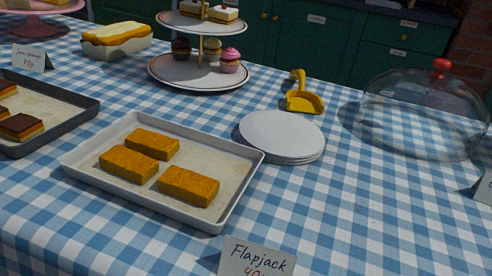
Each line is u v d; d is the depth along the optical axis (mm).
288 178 566
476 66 1837
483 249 485
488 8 1700
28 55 776
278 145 594
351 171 606
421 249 469
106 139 575
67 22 1124
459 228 515
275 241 449
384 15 1907
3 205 442
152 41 1070
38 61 774
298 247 445
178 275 388
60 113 638
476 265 458
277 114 683
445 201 567
